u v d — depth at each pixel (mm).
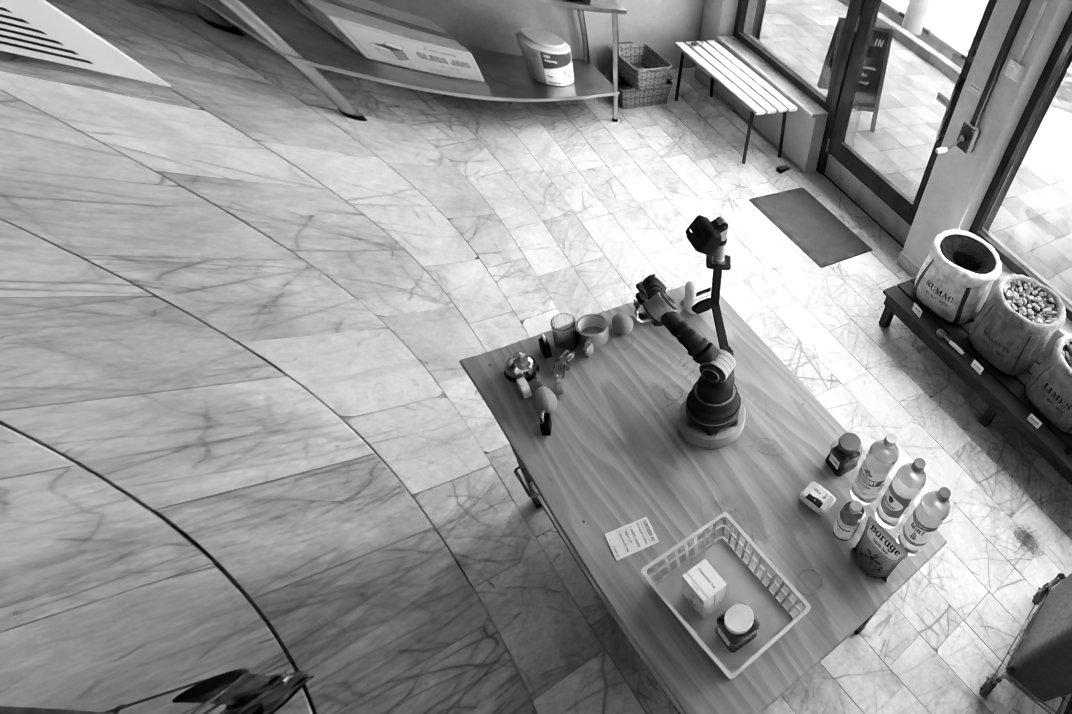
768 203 3573
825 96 3901
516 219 2723
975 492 2663
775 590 1300
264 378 1958
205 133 2538
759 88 3678
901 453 2656
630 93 3647
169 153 2440
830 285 3277
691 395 1428
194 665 1575
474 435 1969
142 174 2359
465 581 1691
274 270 2205
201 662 1577
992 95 2781
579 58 3574
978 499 2643
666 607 1181
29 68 2545
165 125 2519
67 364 1932
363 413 1929
